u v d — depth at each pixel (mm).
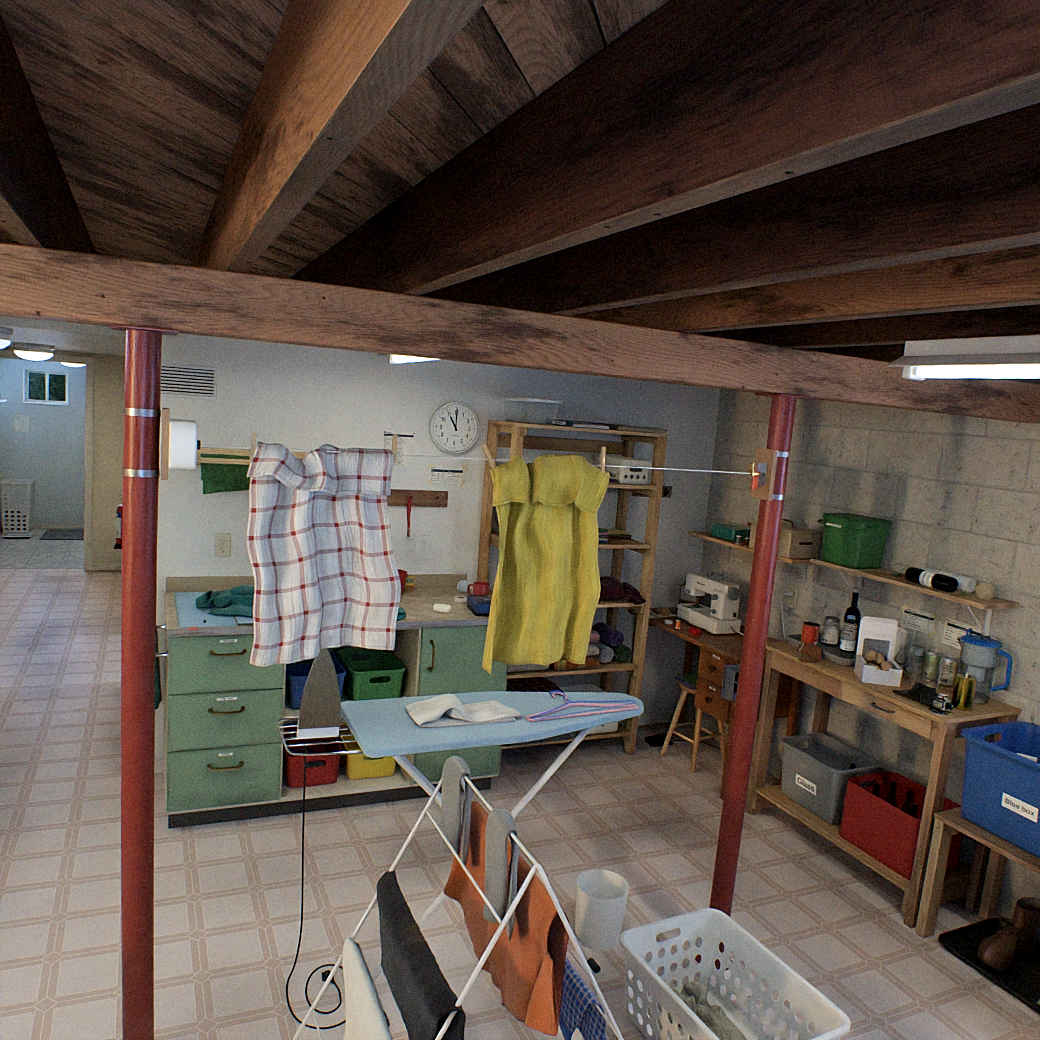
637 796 4056
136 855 1933
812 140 749
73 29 1163
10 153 1241
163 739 3875
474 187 1539
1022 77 564
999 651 3141
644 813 3883
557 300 2105
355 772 3746
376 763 3777
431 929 2887
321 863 3245
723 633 4376
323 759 3651
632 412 4658
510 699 2724
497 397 4306
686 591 4627
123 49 1225
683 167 933
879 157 1173
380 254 2160
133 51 1231
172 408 3668
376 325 1942
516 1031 2431
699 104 907
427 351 2003
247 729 3404
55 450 9811
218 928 2789
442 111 1401
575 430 4097
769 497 2550
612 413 4606
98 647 5639
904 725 3148
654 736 4766
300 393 3890
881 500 3793
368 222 2287
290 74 1006
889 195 1157
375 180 1877
